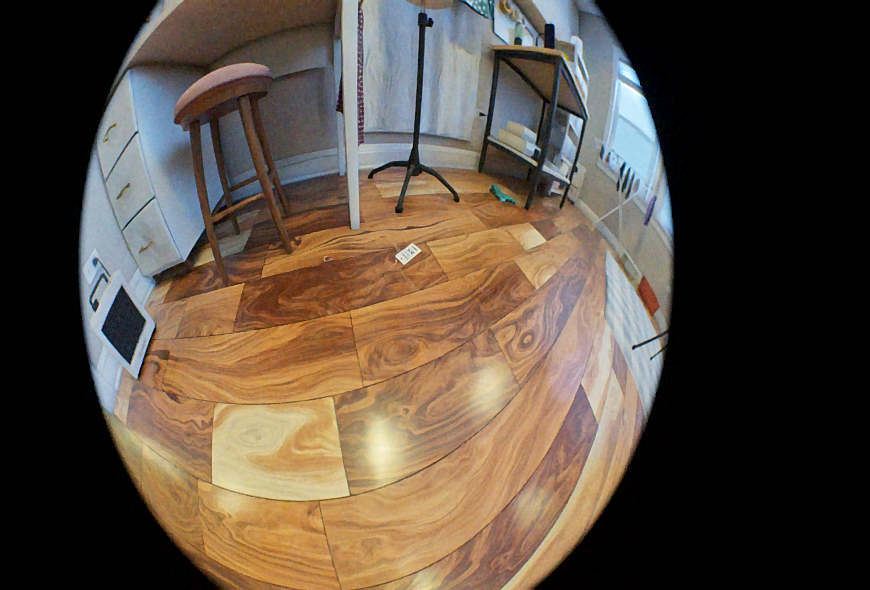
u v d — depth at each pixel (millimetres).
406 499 156
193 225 447
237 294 394
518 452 163
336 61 596
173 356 221
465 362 303
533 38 539
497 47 609
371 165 1033
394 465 194
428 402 260
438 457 196
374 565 80
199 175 263
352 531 120
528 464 139
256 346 308
